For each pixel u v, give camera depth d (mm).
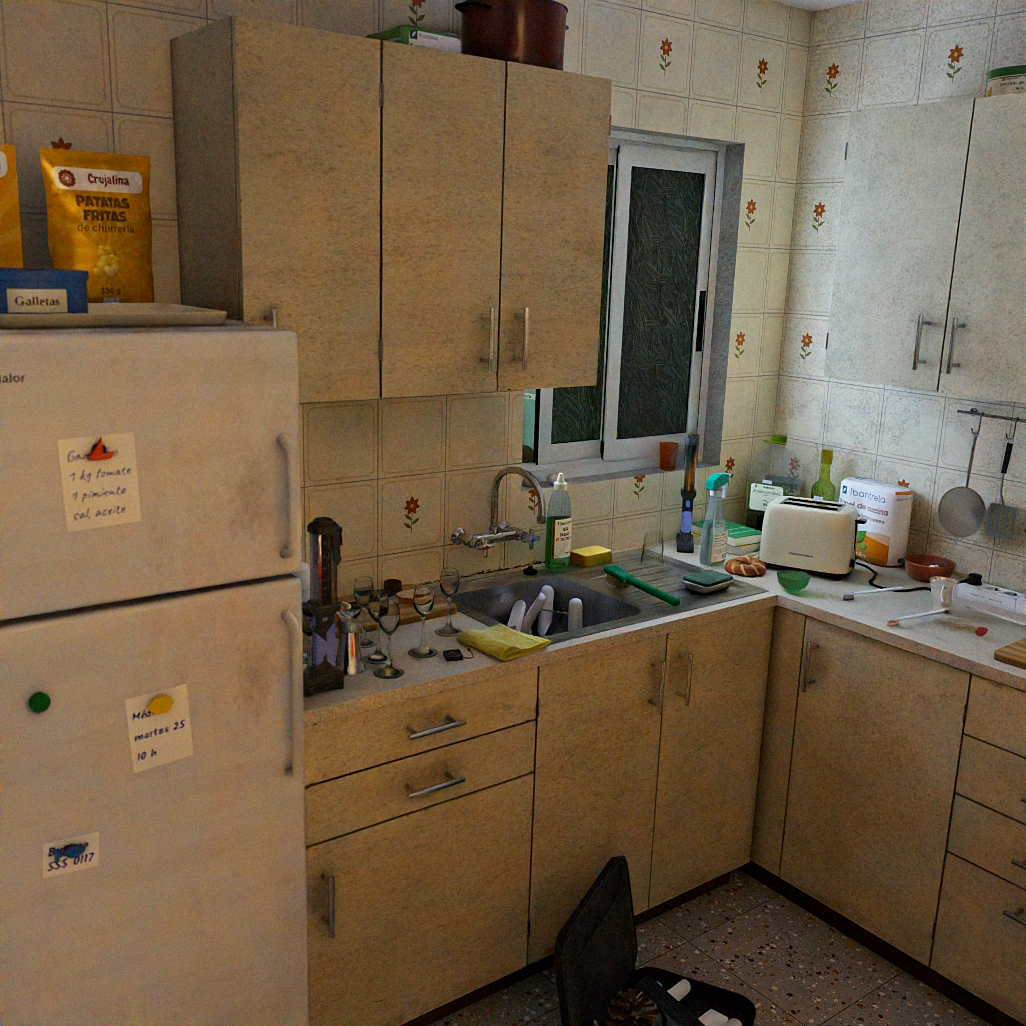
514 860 2417
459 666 2234
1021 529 2859
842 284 2840
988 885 2407
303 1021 2027
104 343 1546
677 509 3299
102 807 1693
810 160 3262
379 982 2249
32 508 1534
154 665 1696
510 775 2353
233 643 1772
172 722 1735
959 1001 2582
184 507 1671
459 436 2742
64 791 1650
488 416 2785
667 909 2914
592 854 2574
